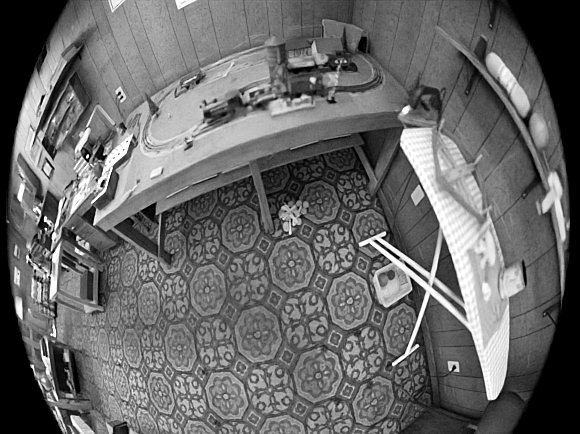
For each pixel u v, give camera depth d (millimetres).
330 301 1151
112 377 841
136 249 1372
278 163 1322
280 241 1331
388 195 1270
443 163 481
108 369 866
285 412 884
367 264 1222
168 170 614
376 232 1305
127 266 1308
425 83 611
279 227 1371
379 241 1214
